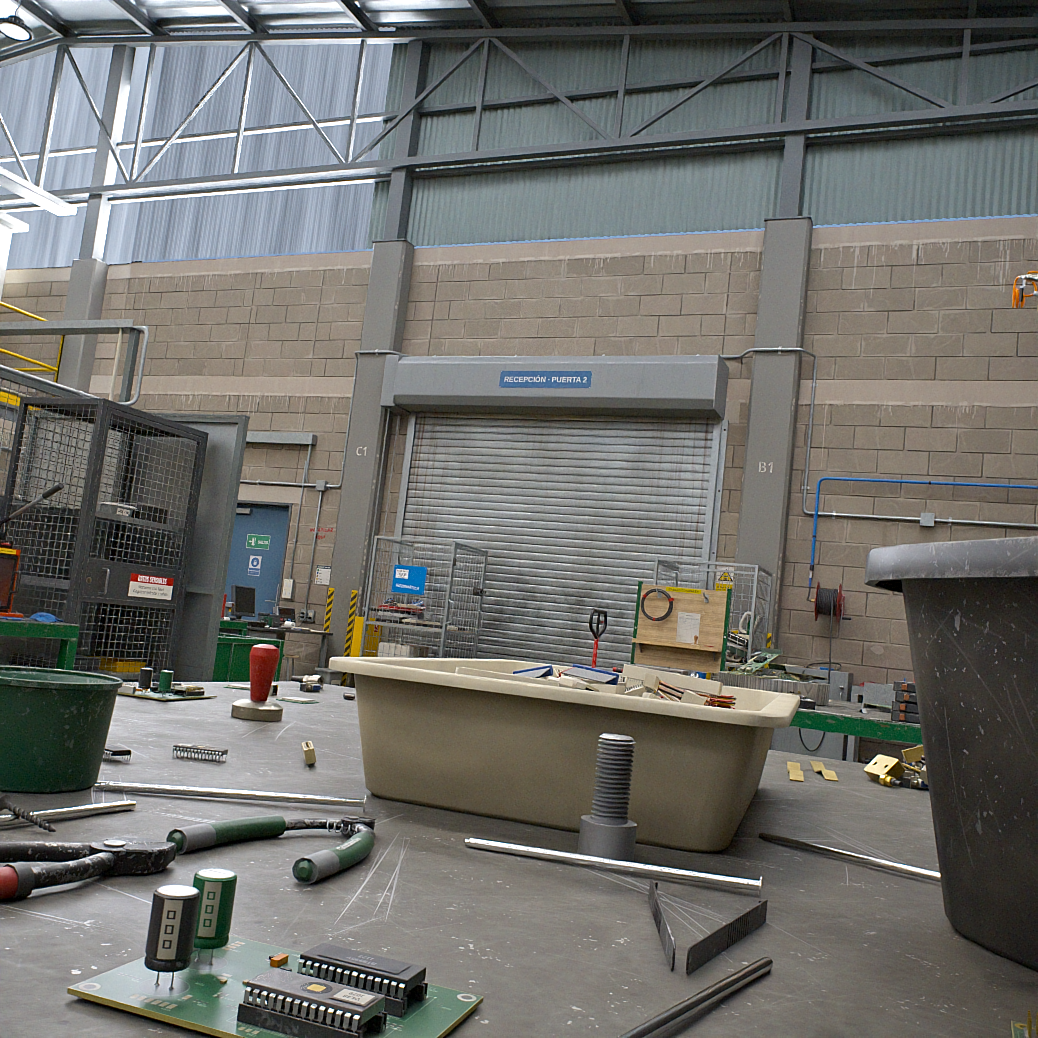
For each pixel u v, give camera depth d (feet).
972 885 1.463
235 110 38.355
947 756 1.517
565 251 32.213
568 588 30.378
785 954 1.318
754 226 29.872
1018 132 27.402
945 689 1.516
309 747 2.443
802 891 1.690
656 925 1.377
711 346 29.929
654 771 1.916
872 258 28.481
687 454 29.525
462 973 1.109
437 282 33.935
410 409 32.905
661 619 22.223
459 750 2.034
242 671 18.442
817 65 29.546
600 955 1.227
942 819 1.536
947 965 1.351
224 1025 0.881
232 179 36.971
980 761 1.450
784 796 2.841
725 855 1.917
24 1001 0.908
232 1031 0.870
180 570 17.303
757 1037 1.020
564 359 30.188
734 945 1.332
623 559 29.835
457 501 32.216
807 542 28.074
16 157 41.784
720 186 30.472
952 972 1.322
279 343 36.105
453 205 34.031
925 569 1.478
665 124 31.435
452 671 2.708
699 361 28.471
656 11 31.488
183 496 17.302
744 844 2.052
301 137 36.998
